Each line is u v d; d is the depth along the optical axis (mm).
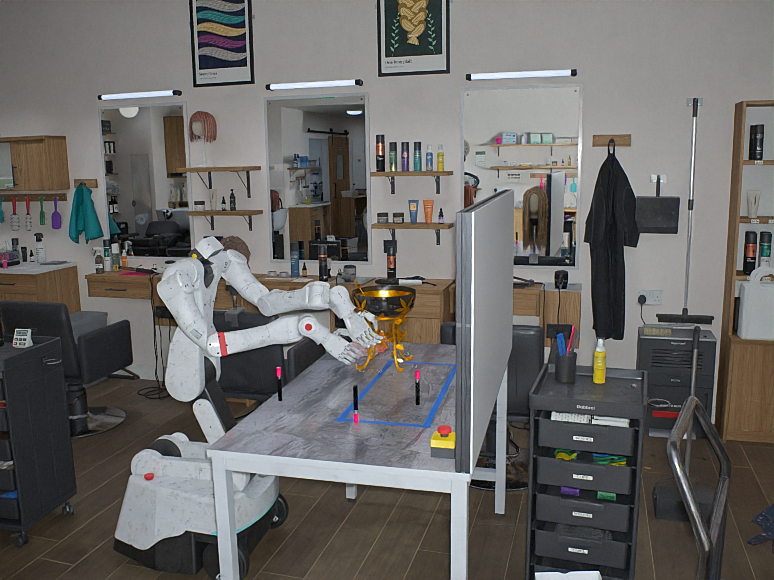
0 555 2990
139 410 4792
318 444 2127
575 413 2496
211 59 4872
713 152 4098
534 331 3311
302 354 3851
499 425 3198
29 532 3185
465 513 1940
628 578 2359
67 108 5285
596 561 2377
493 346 2353
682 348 4070
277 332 2733
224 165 4998
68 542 3100
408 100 4552
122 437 4317
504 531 3152
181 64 4956
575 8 4173
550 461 2374
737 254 4150
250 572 2865
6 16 5301
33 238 5583
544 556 2441
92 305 5530
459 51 4408
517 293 4280
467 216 1786
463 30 4378
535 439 2428
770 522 3131
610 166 4224
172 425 4509
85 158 5315
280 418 2348
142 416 4677
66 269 5395
